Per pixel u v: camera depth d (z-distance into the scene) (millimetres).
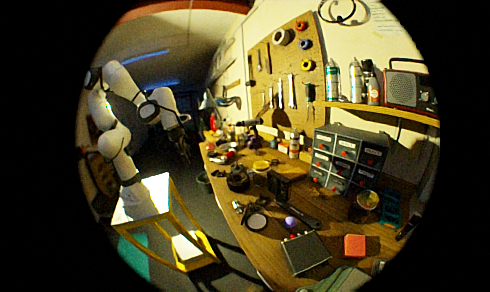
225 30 1245
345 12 216
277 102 791
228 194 432
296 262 140
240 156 772
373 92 222
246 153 812
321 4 255
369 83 227
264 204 369
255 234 258
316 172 436
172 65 1975
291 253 165
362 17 170
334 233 210
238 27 975
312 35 405
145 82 2243
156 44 968
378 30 149
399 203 159
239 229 276
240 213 338
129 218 214
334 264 121
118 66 177
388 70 157
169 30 816
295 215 300
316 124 567
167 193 438
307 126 622
